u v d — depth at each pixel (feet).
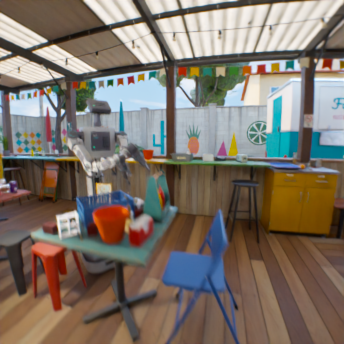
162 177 4.454
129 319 3.745
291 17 6.269
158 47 8.964
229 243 7.056
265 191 8.363
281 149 15.266
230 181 9.168
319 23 6.389
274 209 7.369
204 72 8.669
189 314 4.010
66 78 11.019
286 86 14.091
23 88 14.178
